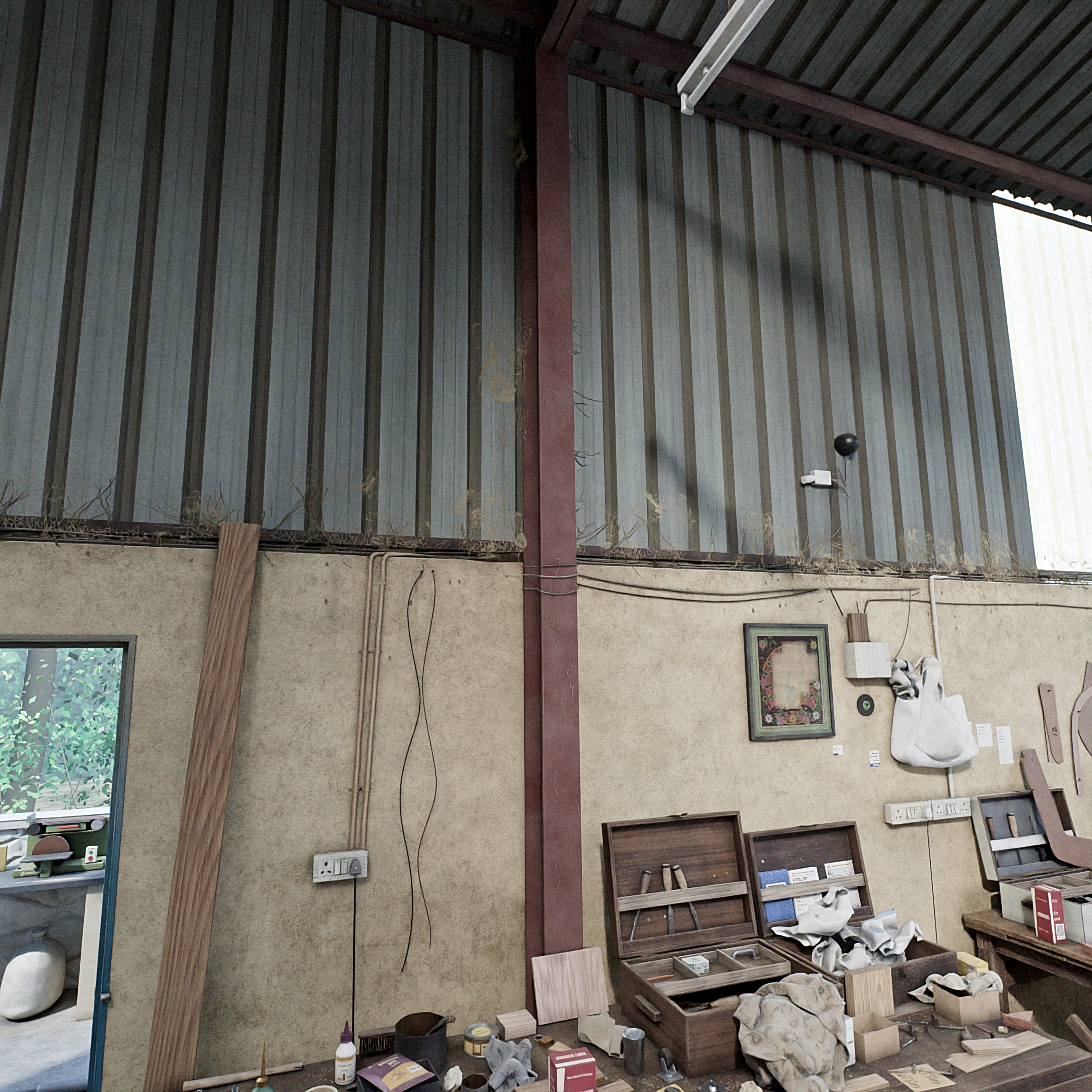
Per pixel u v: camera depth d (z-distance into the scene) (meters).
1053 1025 3.645
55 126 2.710
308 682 2.636
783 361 3.809
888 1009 2.485
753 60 3.716
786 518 3.657
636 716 3.083
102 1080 2.245
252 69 3.017
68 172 2.702
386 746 2.699
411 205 3.182
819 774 3.371
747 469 3.617
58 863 4.585
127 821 2.372
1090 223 4.987
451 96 3.337
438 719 2.783
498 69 3.452
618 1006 2.601
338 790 2.616
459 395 3.125
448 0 3.318
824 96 3.907
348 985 2.531
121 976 2.302
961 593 3.875
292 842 2.536
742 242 3.833
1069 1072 2.203
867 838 3.413
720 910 2.820
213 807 2.353
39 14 2.777
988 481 4.228
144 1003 2.313
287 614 2.645
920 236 4.343
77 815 4.920
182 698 2.483
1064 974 3.129
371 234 3.106
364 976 2.553
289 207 2.984
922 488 4.066
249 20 3.045
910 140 4.082
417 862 2.657
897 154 4.342
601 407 3.370
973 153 4.291
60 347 2.611
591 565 3.117
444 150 3.282
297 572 2.680
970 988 2.457
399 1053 2.128
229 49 3.005
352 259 3.047
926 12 3.592
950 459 4.164
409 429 3.022
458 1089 2.102
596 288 3.461
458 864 2.727
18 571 2.370
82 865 4.606
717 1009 2.204
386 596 2.783
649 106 3.748
